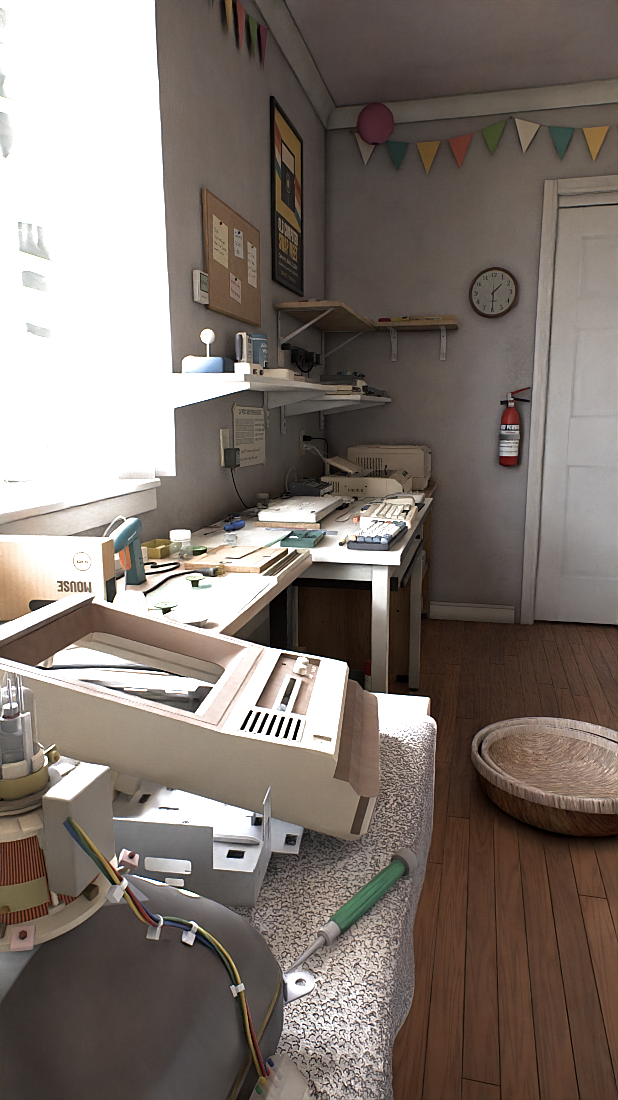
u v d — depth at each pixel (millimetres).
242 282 2435
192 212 2051
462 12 2707
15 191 1468
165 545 1790
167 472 1645
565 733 2268
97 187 1360
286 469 3133
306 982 407
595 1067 1260
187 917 363
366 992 430
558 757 2271
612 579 3694
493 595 3808
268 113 2699
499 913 1630
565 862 1811
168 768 545
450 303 3612
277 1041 376
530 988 1428
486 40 2909
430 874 1762
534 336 3554
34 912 313
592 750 2239
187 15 1976
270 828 518
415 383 3712
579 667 3159
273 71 2740
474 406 3669
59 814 308
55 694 546
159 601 1303
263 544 1856
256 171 2587
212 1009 331
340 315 3072
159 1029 310
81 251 1369
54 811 308
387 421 3775
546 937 1559
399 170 3561
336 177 3629
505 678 3031
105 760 548
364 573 1791
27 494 1515
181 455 2036
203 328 2159
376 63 3091
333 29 2819
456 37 2884
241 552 1664
